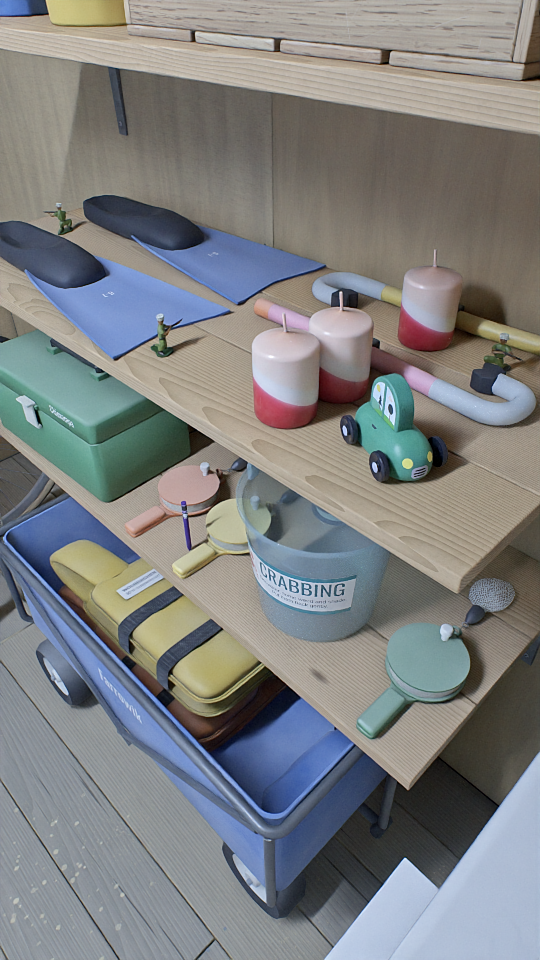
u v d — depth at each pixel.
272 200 1.063
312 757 1.181
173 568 0.982
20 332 2.137
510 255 0.813
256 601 0.945
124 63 0.537
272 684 1.307
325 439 0.675
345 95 0.403
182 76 0.496
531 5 0.325
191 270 1.017
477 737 1.321
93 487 1.111
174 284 0.994
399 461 0.604
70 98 1.341
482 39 0.349
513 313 0.845
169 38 0.528
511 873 0.511
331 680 0.841
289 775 1.154
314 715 1.287
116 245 1.130
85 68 1.260
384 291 0.918
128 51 0.527
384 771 1.172
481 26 0.346
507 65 0.346
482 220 0.818
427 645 0.843
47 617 1.292
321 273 1.019
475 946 0.474
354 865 1.292
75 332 0.873
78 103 1.328
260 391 0.672
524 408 0.679
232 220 1.153
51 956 1.182
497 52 0.346
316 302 0.936
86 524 1.481
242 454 0.680
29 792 1.413
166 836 1.339
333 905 1.238
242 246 1.095
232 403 0.731
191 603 1.265
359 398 0.730
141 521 1.055
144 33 0.547
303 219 1.032
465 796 1.393
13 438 1.271
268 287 0.980
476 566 0.538
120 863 1.300
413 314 0.794
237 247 1.092
